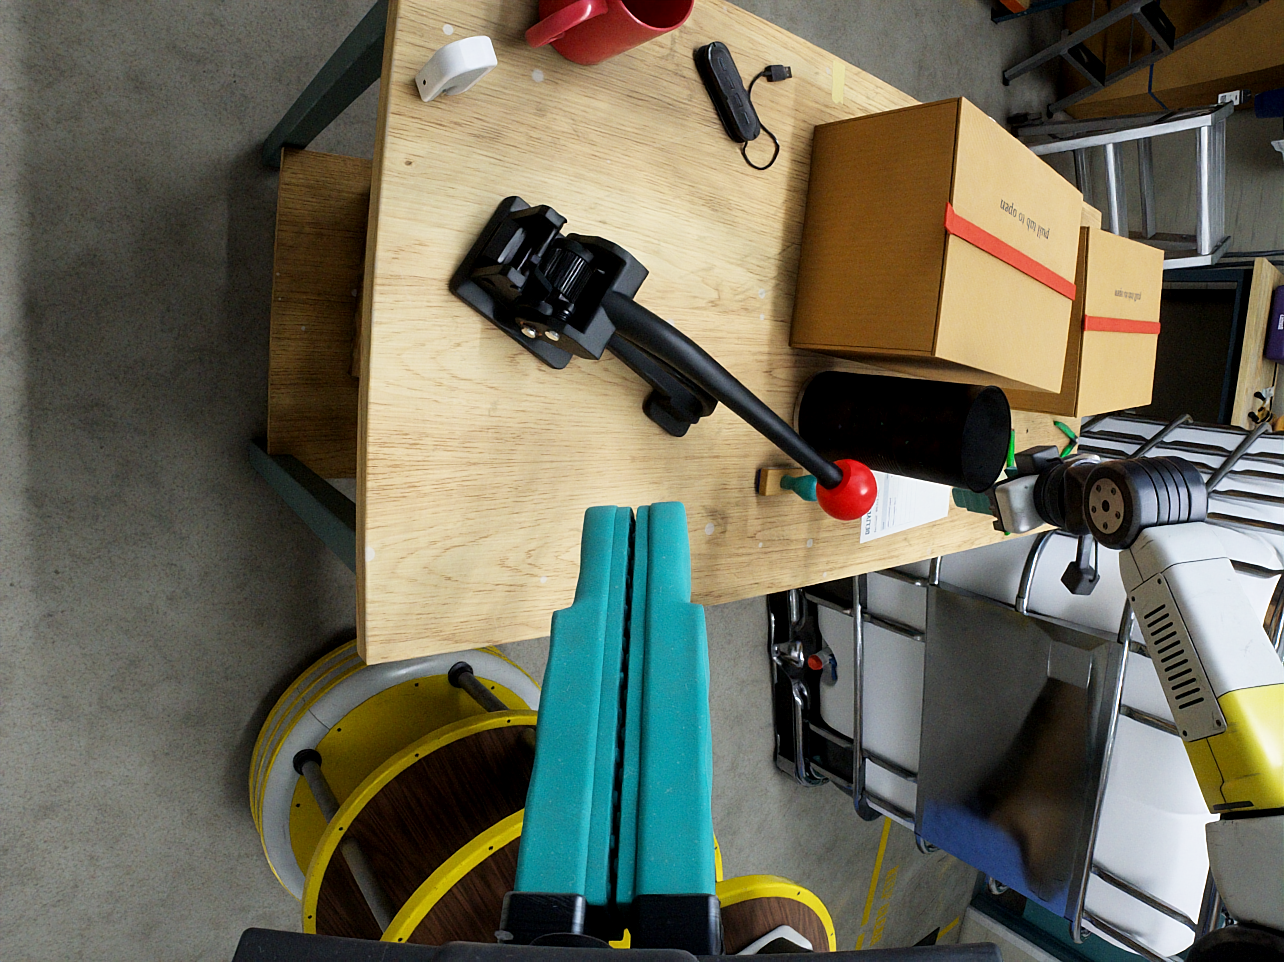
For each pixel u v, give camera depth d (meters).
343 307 1.081
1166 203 2.737
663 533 0.168
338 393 1.098
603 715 0.135
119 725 1.115
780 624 2.089
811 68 0.726
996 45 2.374
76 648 1.063
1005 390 0.975
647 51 0.606
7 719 1.014
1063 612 1.329
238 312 1.147
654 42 0.609
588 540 0.170
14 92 0.909
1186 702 0.456
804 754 2.073
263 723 1.267
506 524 0.600
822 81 0.738
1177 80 2.359
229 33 1.057
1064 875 1.406
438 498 0.561
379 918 0.797
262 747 1.178
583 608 0.154
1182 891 1.274
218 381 1.146
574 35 0.527
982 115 0.625
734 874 2.182
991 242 0.654
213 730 1.213
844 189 0.708
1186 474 0.510
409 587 0.557
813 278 0.738
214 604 1.190
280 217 1.003
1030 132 2.406
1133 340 0.998
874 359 0.760
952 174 0.613
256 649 1.244
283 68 1.116
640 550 0.166
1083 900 1.390
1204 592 0.463
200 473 1.149
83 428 1.031
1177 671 0.465
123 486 1.079
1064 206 0.752
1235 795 0.410
